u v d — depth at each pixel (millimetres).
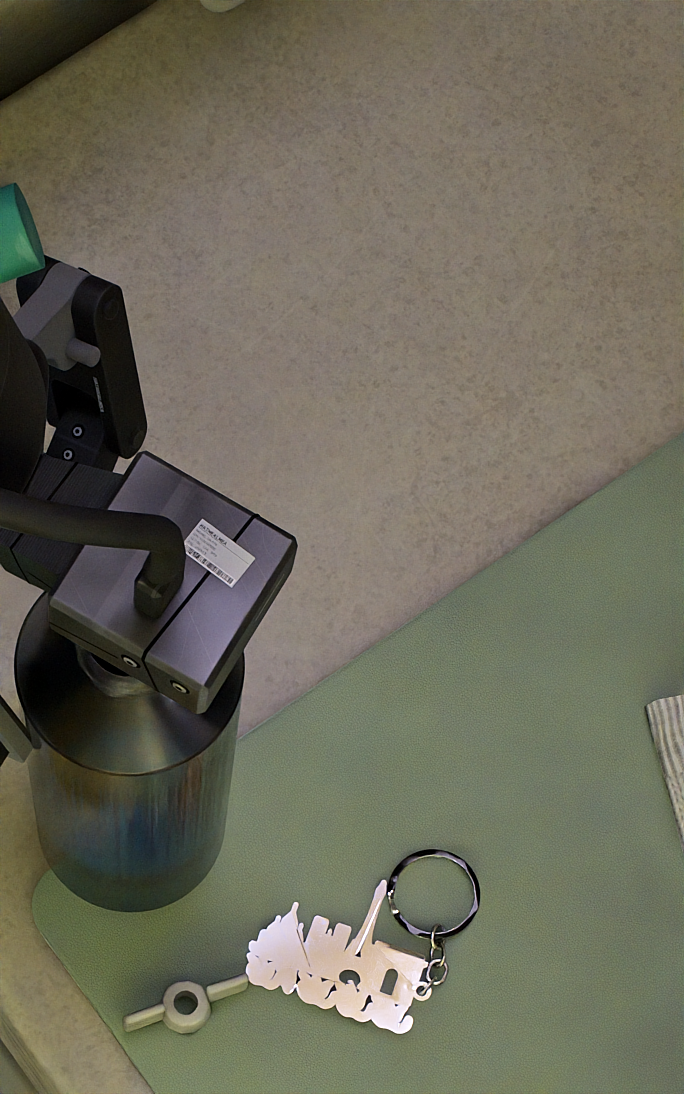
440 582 907
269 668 901
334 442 919
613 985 872
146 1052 867
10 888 884
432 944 870
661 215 938
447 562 909
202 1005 859
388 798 886
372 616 905
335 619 905
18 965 878
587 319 929
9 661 902
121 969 873
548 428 920
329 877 880
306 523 912
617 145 944
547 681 895
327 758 889
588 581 903
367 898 878
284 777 888
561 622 900
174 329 929
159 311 930
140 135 945
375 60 952
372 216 938
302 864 881
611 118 946
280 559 606
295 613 905
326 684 895
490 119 946
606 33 954
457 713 893
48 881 880
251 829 884
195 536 606
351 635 903
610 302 930
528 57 952
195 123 946
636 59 951
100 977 873
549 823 884
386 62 951
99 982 872
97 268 934
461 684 895
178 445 919
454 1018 869
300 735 891
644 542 906
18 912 882
